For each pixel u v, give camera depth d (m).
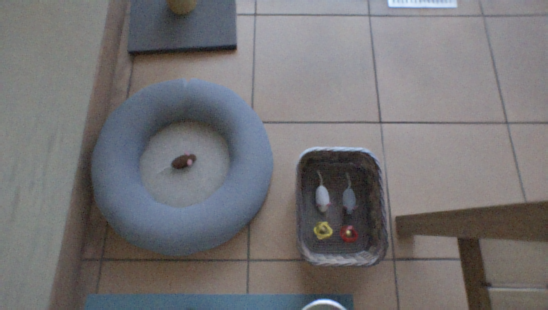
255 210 0.626
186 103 0.666
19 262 0.506
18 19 0.505
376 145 0.738
